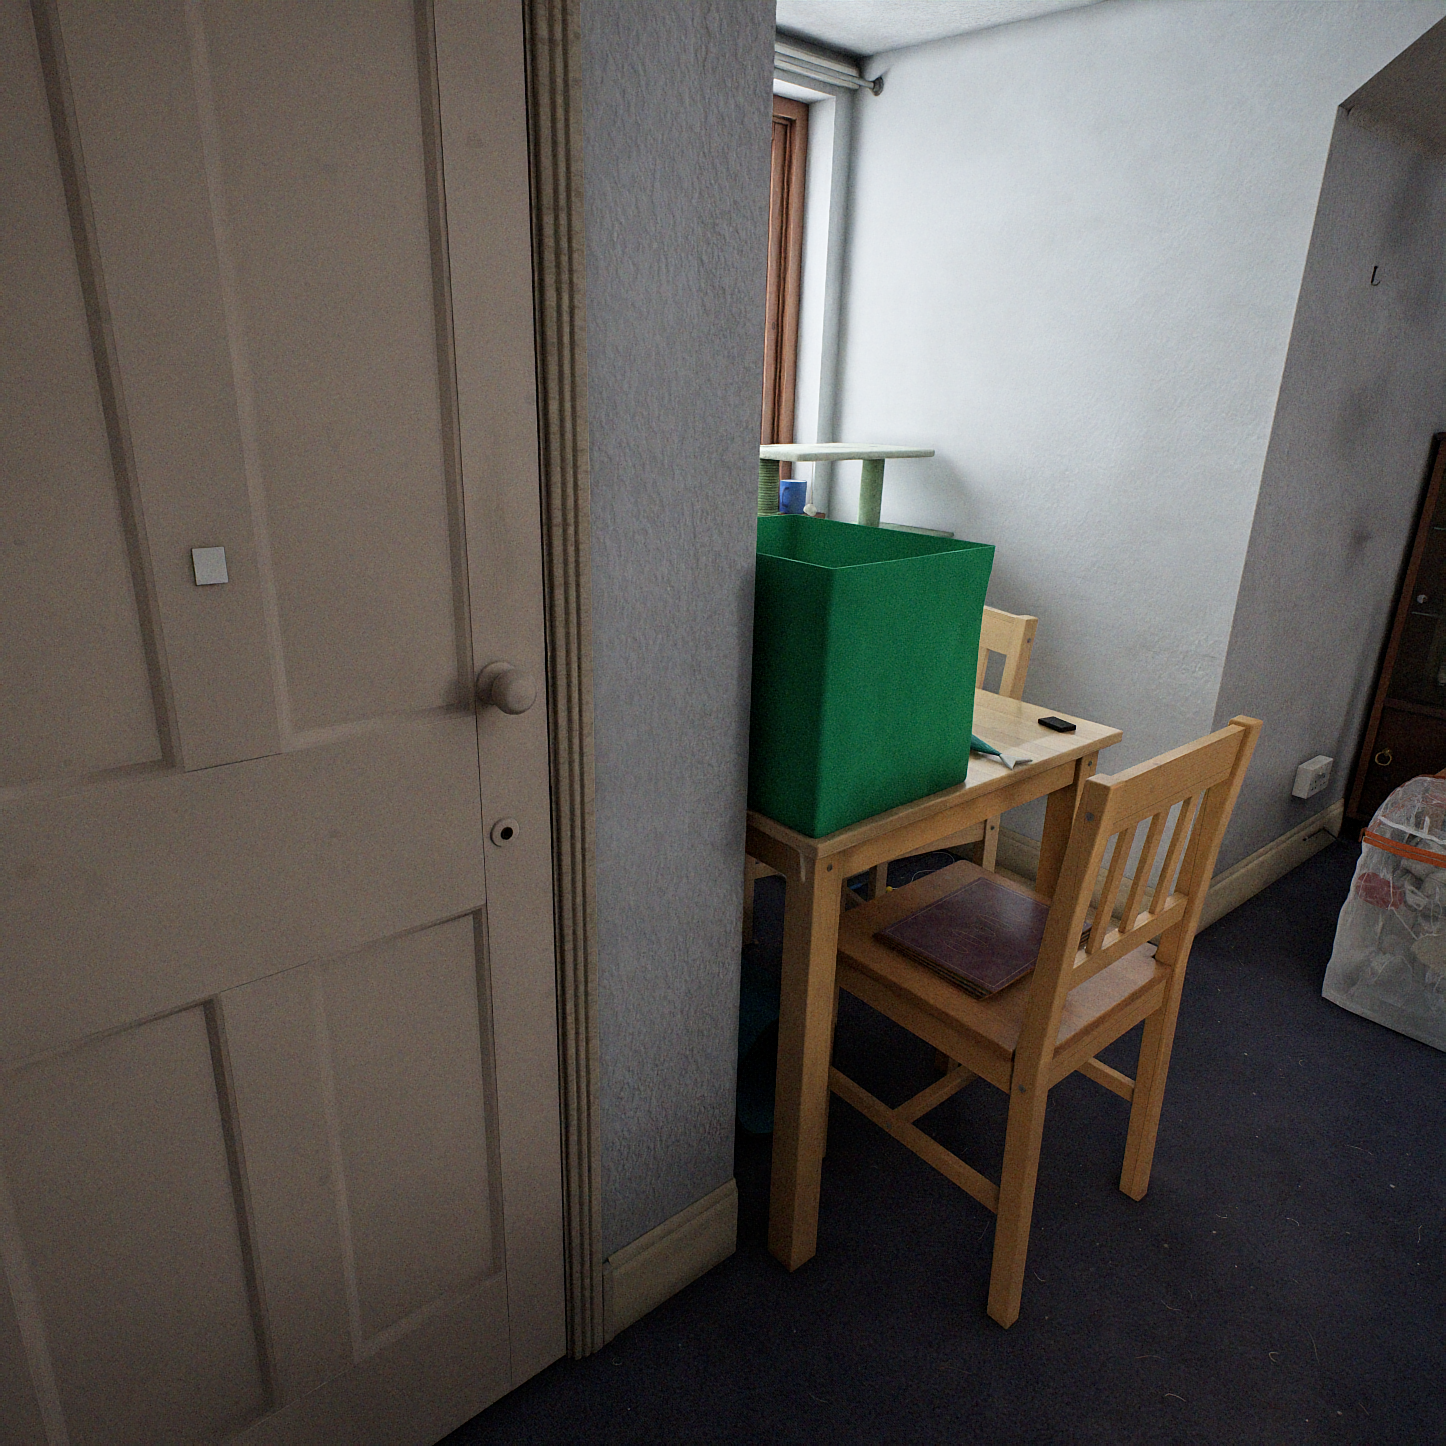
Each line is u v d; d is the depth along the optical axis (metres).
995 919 1.605
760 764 1.300
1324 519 2.338
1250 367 2.038
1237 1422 1.308
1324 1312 1.468
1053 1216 1.618
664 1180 1.396
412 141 0.838
